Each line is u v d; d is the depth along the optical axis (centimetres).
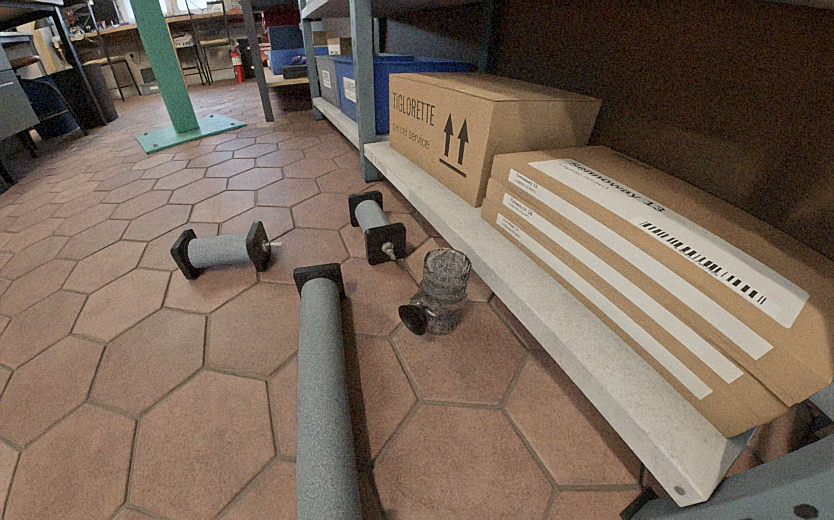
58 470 21.4
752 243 21.0
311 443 21.6
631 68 37.8
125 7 245.4
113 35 245.1
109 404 27.5
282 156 87.6
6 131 81.2
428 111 44.9
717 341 16.4
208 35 303.2
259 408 28.8
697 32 28.4
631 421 18.8
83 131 139.0
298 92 197.3
